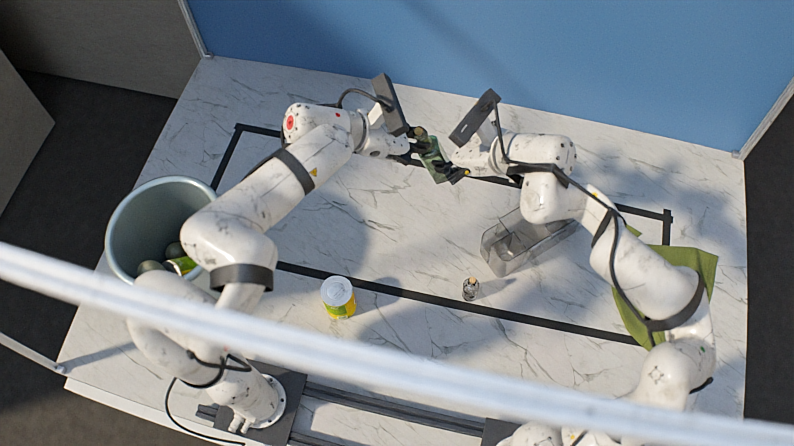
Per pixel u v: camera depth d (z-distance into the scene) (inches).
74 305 90.39
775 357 84.60
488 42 61.09
